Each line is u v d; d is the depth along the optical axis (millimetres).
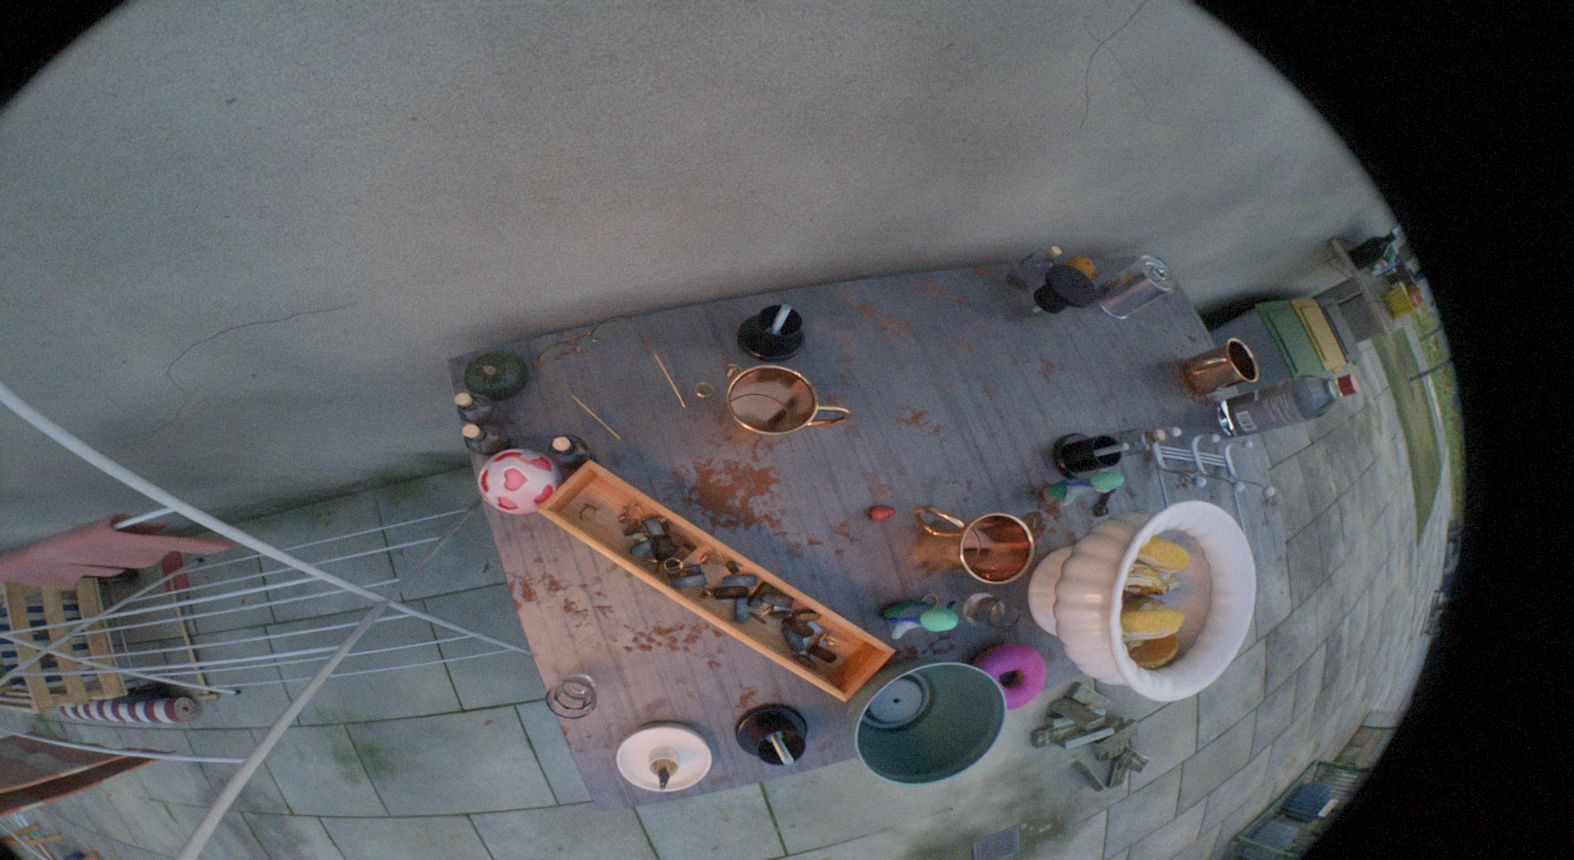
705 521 555
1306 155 231
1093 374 586
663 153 360
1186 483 554
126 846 1042
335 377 628
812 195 457
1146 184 441
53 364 340
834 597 537
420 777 1194
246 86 175
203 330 417
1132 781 1124
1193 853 985
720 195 436
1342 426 1365
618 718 514
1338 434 1356
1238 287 961
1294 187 349
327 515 1343
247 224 303
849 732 432
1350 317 1308
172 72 131
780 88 294
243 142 221
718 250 544
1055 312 563
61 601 876
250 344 478
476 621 1285
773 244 550
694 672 524
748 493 561
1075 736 1135
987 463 564
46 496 639
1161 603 412
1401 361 1482
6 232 157
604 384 587
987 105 315
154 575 1307
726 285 639
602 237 473
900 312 603
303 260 375
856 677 462
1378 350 1481
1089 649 389
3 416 361
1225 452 550
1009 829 1116
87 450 273
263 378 564
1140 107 279
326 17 146
